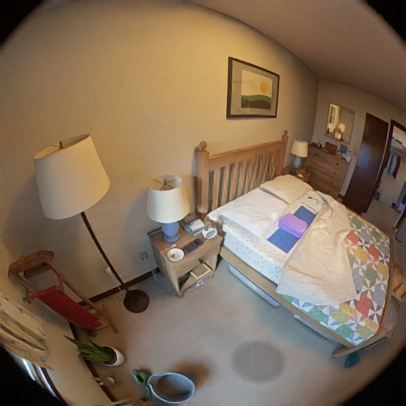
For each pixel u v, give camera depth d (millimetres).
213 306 1356
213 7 667
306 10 400
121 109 817
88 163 569
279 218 1528
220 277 1641
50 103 507
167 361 846
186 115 1116
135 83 785
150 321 1175
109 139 855
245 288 1516
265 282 1189
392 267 727
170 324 1174
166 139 1109
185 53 853
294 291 925
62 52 382
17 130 411
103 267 1182
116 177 991
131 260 1363
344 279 851
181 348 974
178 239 1279
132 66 713
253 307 1324
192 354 928
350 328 555
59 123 602
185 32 751
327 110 2538
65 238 869
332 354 639
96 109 718
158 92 906
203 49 903
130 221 1201
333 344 740
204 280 1609
